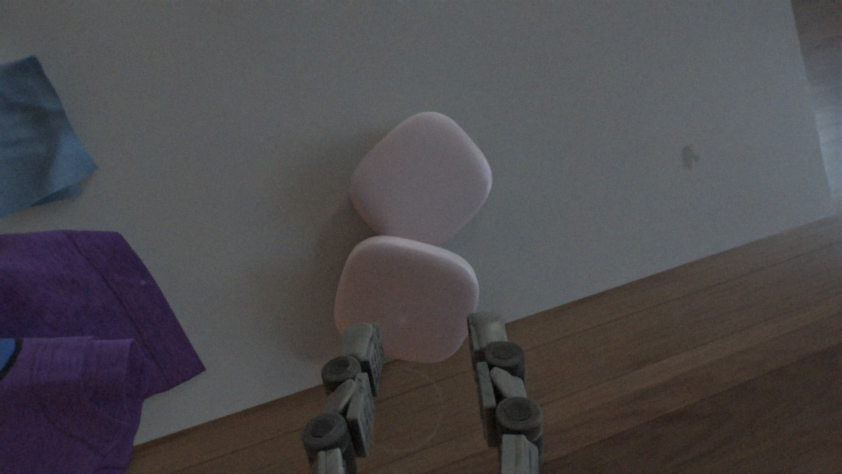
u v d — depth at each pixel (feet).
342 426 0.468
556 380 1.321
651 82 1.373
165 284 1.103
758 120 1.454
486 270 1.270
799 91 1.486
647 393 1.383
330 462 0.436
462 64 1.251
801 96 1.488
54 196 1.047
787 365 1.490
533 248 1.298
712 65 1.417
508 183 1.281
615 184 1.350
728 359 1.443
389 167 1.117
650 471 1.388
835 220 1.526
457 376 1.260
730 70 1.430
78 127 1.062
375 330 0.607
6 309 0.987
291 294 1.163
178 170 1.107
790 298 1.490
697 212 1.409
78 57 1.061
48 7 1.048
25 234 1.002
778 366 1.483
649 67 1.371
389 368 1.221
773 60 1.464
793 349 1.495
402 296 1.089
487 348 0.544
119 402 1.065
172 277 1.106
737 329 1.449
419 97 1.227
